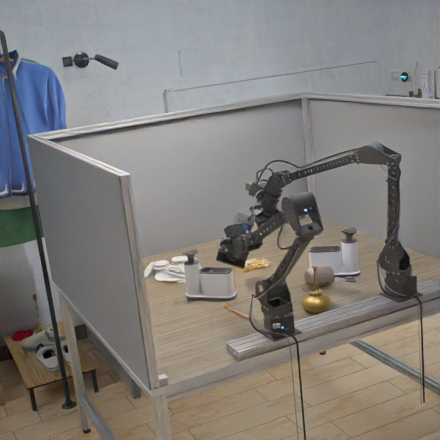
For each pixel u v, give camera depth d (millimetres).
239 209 3750
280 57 4892
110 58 4411
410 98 3027
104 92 4438
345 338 2566
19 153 3542
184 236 3644
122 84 4475
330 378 3852
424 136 3030
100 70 4400
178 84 4628
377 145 2571
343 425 3404
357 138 3457
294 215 2156
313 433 3366
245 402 3705
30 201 3551
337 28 5031
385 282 2681
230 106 3583
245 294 2947
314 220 2208
